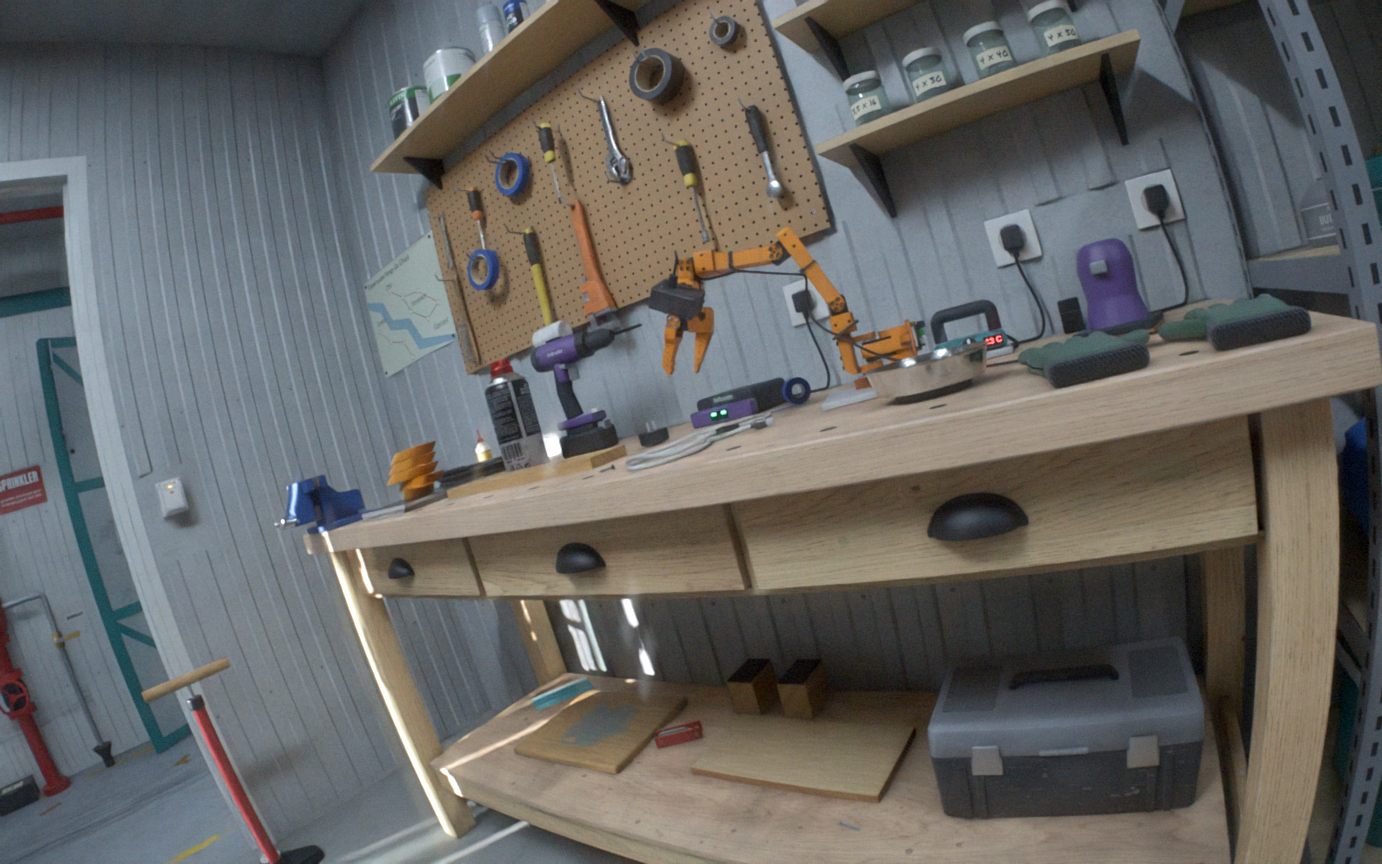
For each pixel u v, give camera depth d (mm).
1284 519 409
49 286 2459
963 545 601
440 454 2080
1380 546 411
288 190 1960
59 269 2510
